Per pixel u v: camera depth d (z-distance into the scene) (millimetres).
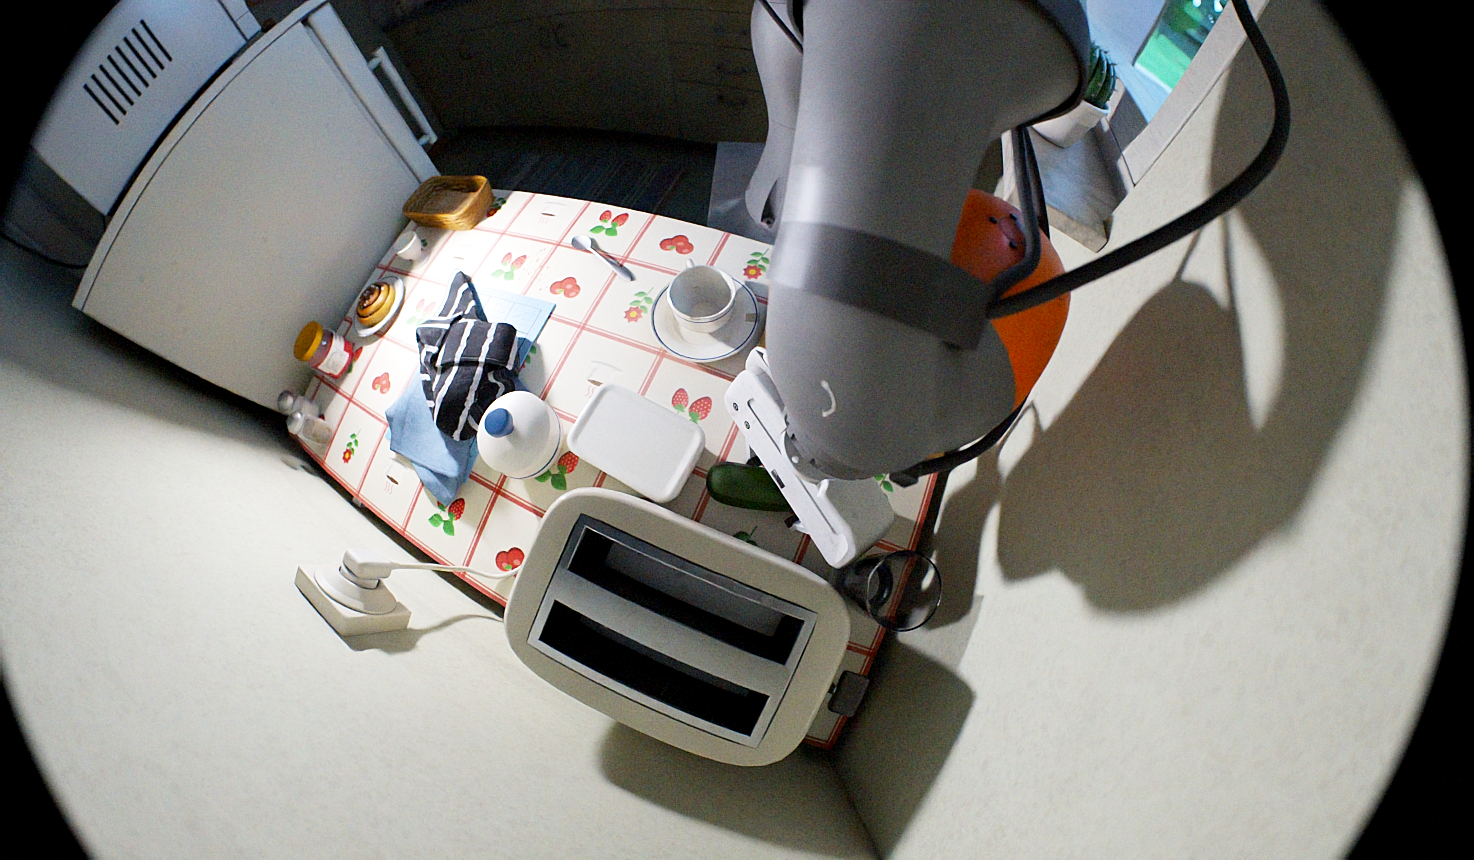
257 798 60
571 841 159
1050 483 259
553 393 510
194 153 167
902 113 103
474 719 233
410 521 475
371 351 550
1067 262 298
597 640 319
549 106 1459
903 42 91
